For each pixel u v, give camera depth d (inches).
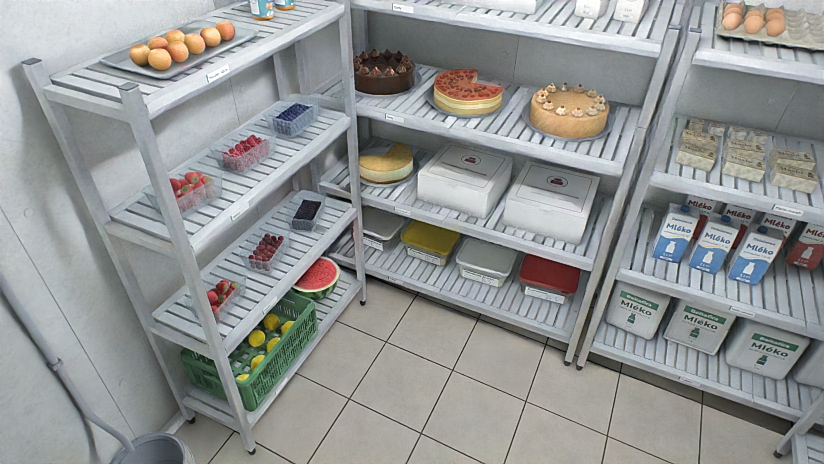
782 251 72.93
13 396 51.58
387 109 71.75
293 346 73.86
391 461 71.11
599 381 81.36
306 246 72.49
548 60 76.98
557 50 75.63
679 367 75.90
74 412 58.78
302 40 70.28
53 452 57.73
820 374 71.67
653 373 82.63
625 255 71.86
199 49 47.47
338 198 101.13
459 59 82.84
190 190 52.51
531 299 85.92
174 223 46.37
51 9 44.78
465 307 85.97
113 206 55.86
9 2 41.81
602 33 54.21
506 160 81.56
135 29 52.41
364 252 94.63
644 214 79.12
